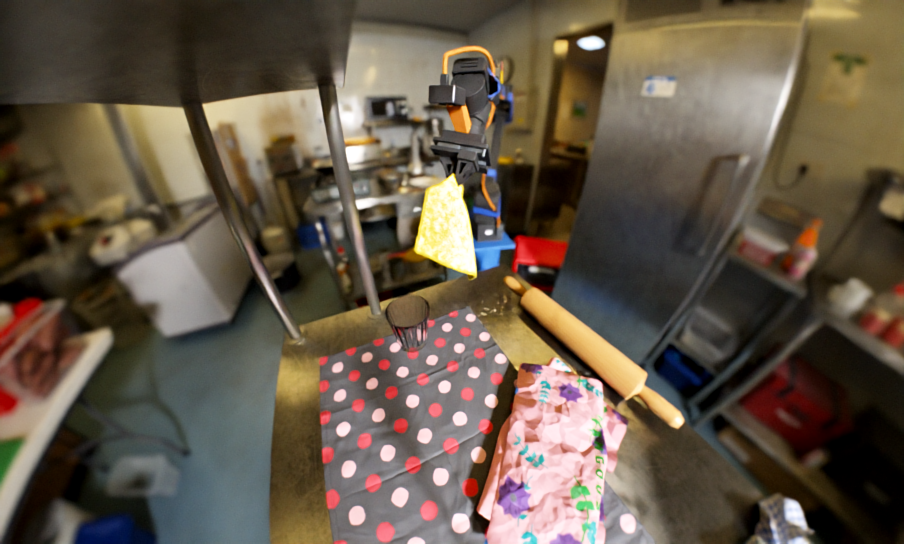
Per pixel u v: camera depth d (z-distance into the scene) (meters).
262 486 0.702
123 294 1.144
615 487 0.209
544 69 1.801
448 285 0.570
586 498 0.184
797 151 0.587
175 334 1.221
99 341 0.463
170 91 0.132
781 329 0.746
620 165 0.896
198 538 0.467
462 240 0.416
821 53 0.375
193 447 0.755
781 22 0.278
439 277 2.061
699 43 0.490
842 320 0.332
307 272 2.116
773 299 0.763
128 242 1.265
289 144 1.920
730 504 0.153
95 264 1.133
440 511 0.205
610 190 0.971
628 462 0.231
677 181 0.703
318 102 2.292
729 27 0.398
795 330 0.683
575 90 3.787
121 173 1.529
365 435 0.276
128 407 0.799
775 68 0.340
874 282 0.362
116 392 0.842
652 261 0.860
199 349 1.256
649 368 1.194
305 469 0.231
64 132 1.019
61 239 0.931
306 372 0.355
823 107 0.442
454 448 0.266
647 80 0.686
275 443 0.252
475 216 0.759
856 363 0.412
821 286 0.475
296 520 0.181
